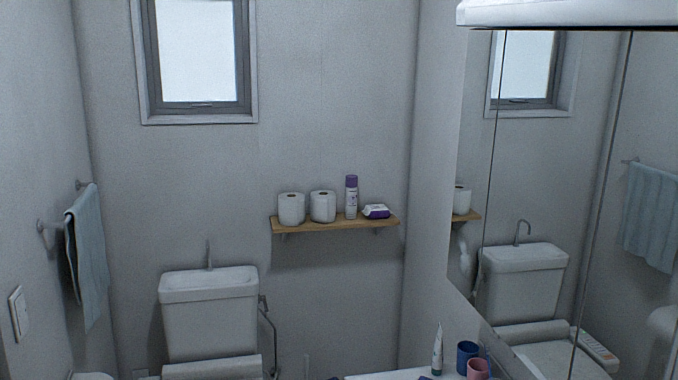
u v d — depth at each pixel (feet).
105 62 6.078
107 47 6.035
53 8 5.192
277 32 6.404
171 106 6.693
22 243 4.152
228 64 6.724
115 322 7.070
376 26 6.649
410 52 6.849
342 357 8.062
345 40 6.616
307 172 7.033
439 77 6.167
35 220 4.454
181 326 6.623
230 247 7.112
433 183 6.499
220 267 7.077
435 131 6.361
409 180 7.357
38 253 4.487
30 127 4.438
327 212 6.814
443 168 6.176
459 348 5.169
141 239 6.805
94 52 6.021
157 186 6.644
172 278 6.807
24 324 4.031
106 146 6.361
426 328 6.967
